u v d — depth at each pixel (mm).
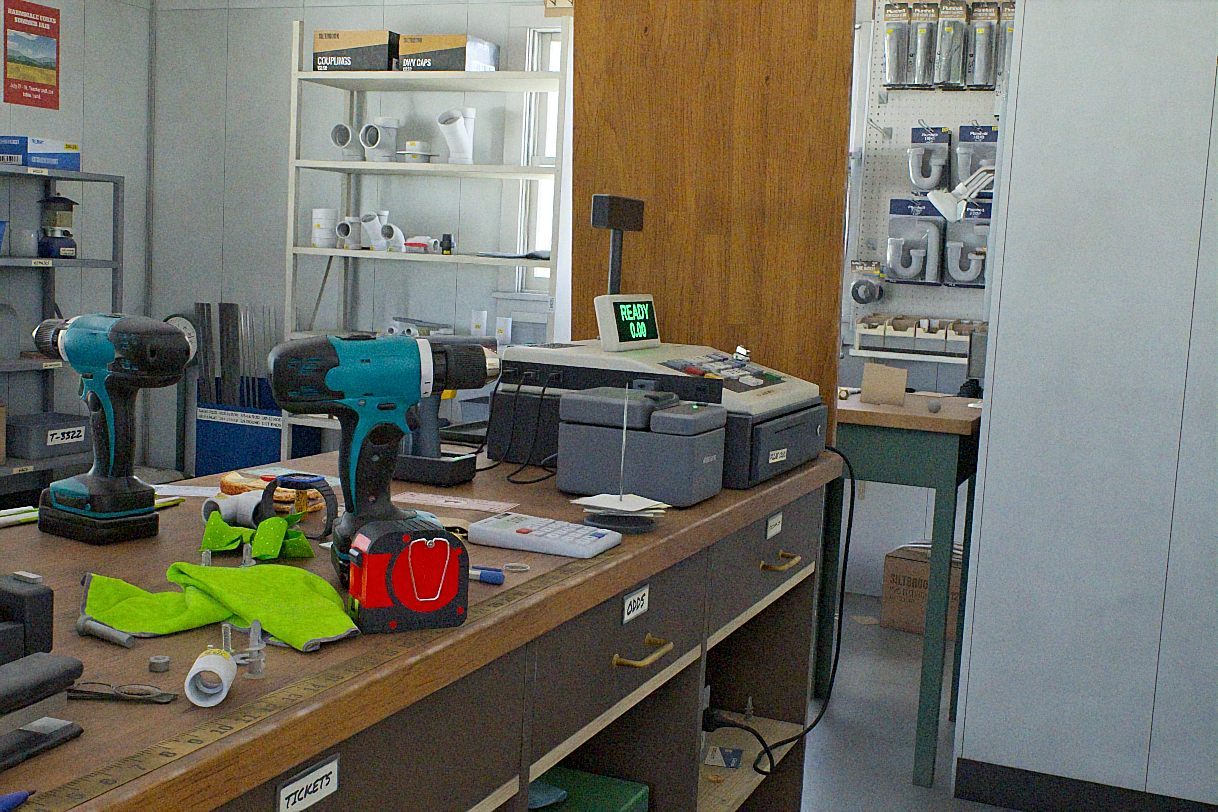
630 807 1763
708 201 2402
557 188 5183
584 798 1767
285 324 5706
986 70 4852
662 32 2379
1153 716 3114
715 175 2388
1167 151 3010
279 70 6152
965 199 3677
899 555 4798
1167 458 3059
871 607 5110
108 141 6213
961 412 3394
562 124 5155
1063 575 3165
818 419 2232
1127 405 3083
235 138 6272
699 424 1767
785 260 2367
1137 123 3029
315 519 1585
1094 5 3044
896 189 5097
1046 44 3089
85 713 914
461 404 5488
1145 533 3089
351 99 5949
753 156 2356
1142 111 3023
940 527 3295
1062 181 3099
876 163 5118
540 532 1490
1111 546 3120
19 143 5407
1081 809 3188
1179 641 3080
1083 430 3123
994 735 3255
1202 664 3065
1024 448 3176
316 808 1022
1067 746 3192
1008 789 3249
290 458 5779
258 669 1007
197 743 869
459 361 1284
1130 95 3030
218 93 6289
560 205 5187
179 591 1236
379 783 1103
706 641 1861
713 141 2378
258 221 6259
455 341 1822
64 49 5928
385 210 5649
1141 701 3121
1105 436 3106
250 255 6291
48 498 1437
